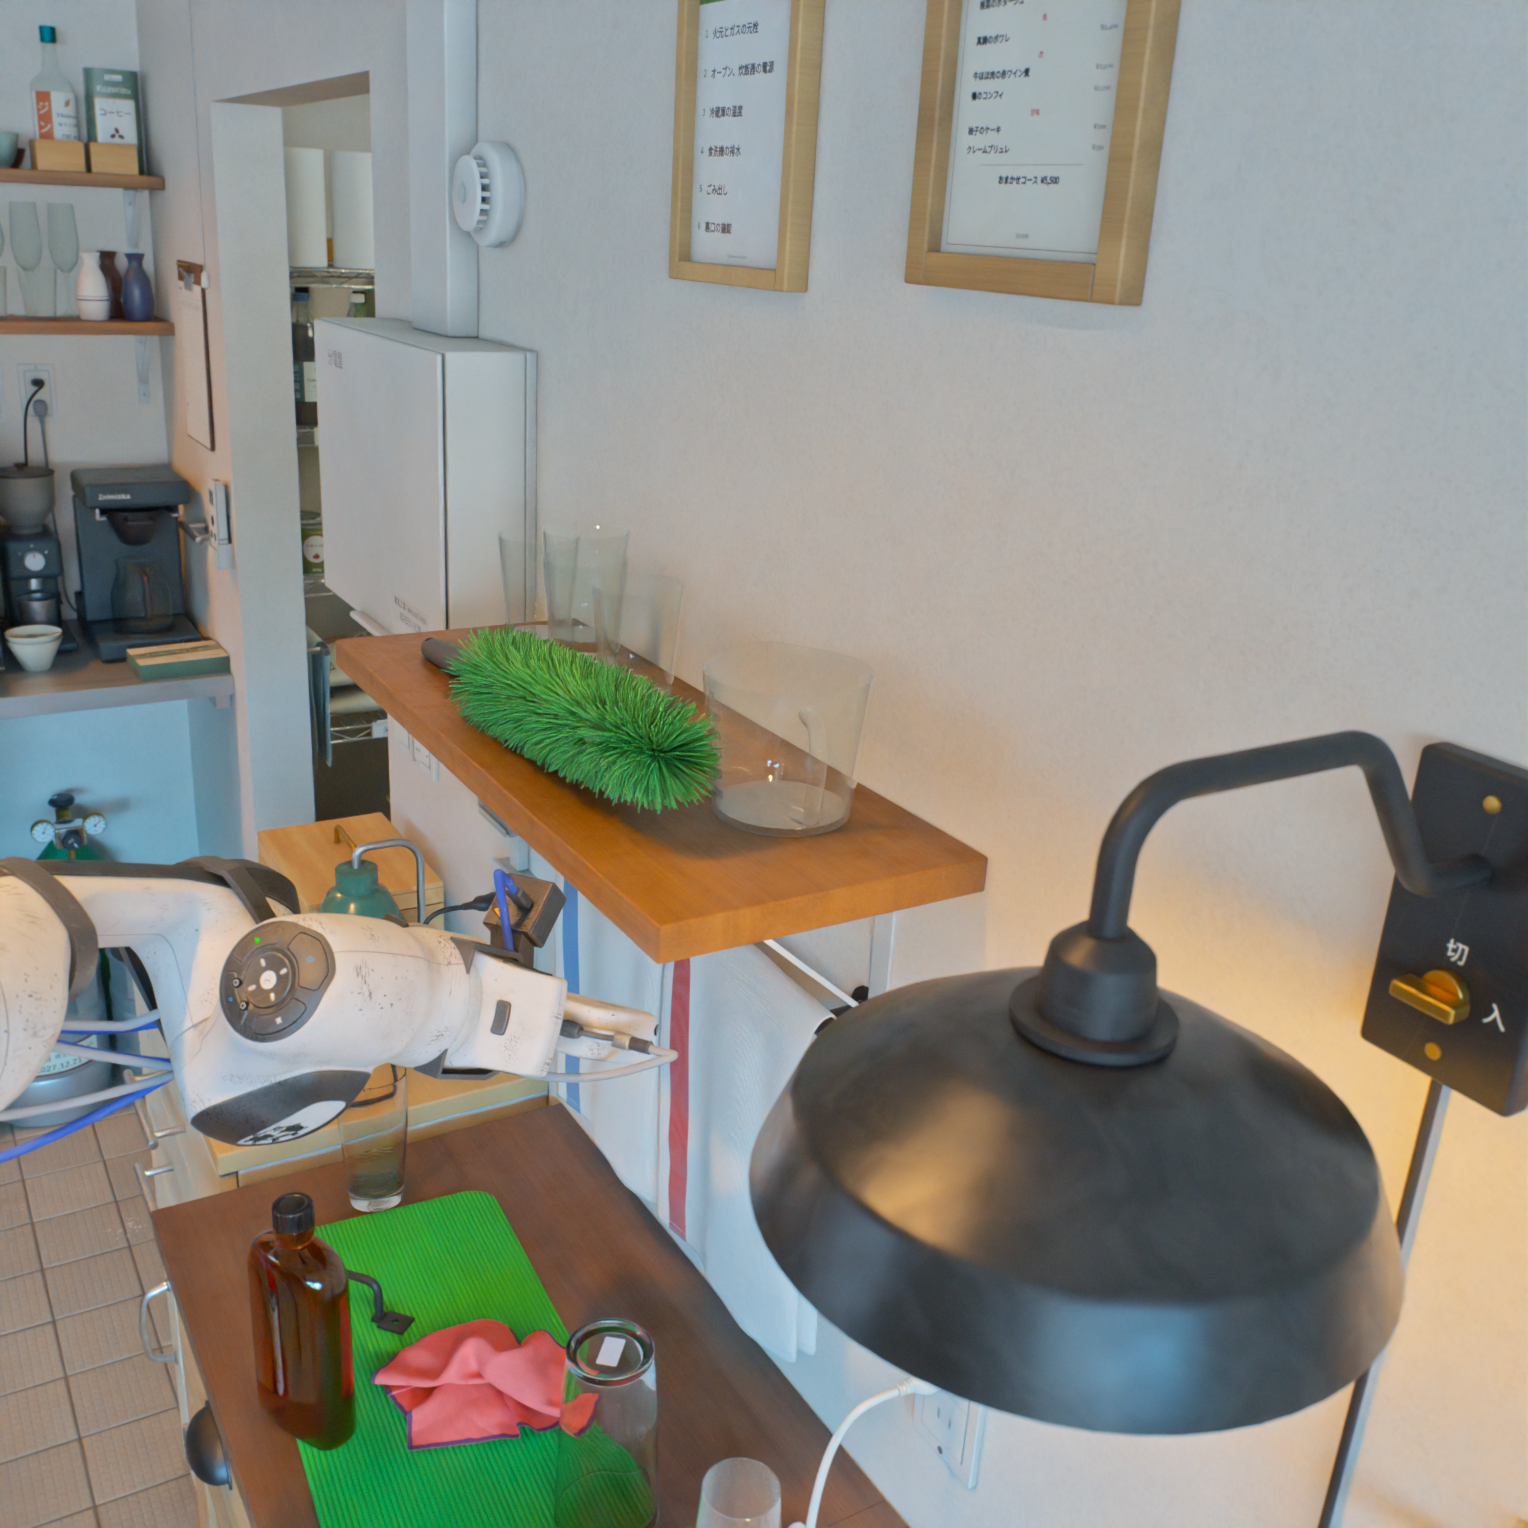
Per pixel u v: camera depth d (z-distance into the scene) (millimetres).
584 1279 1390
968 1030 525
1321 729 716
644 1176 1339
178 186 2795
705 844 942
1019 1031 521
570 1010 968
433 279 1580
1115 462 810
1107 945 506
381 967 847
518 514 1499
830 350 1028
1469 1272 683
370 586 1691
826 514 1059
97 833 3213
